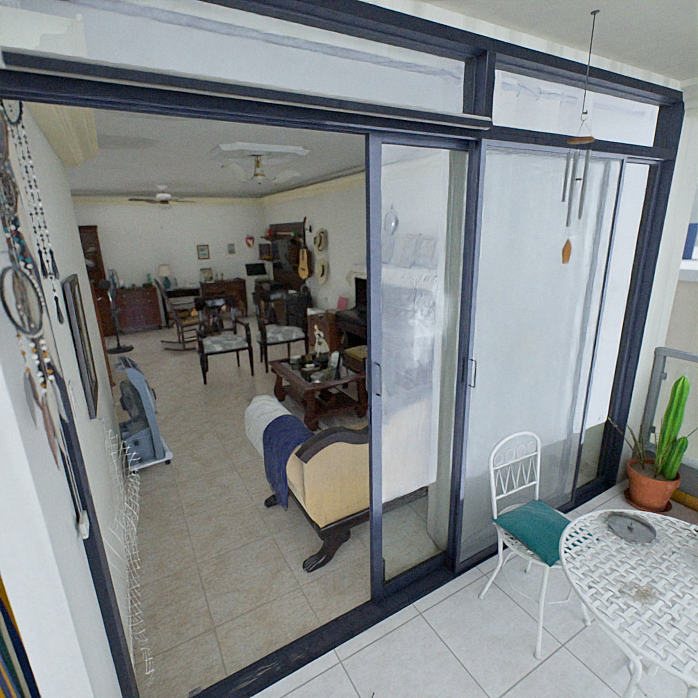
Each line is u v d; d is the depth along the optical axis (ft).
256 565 7.124
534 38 4.924
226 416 12.909
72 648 2.867
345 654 5.593
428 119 4.204
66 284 5.220
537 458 6.223
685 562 4.177
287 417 7.036
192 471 9.985
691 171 7.494
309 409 11.490
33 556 2.606
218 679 5.325
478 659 5.480
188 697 5.129
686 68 6.095
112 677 3.899
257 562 7.188
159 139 10.535
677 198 7.469
